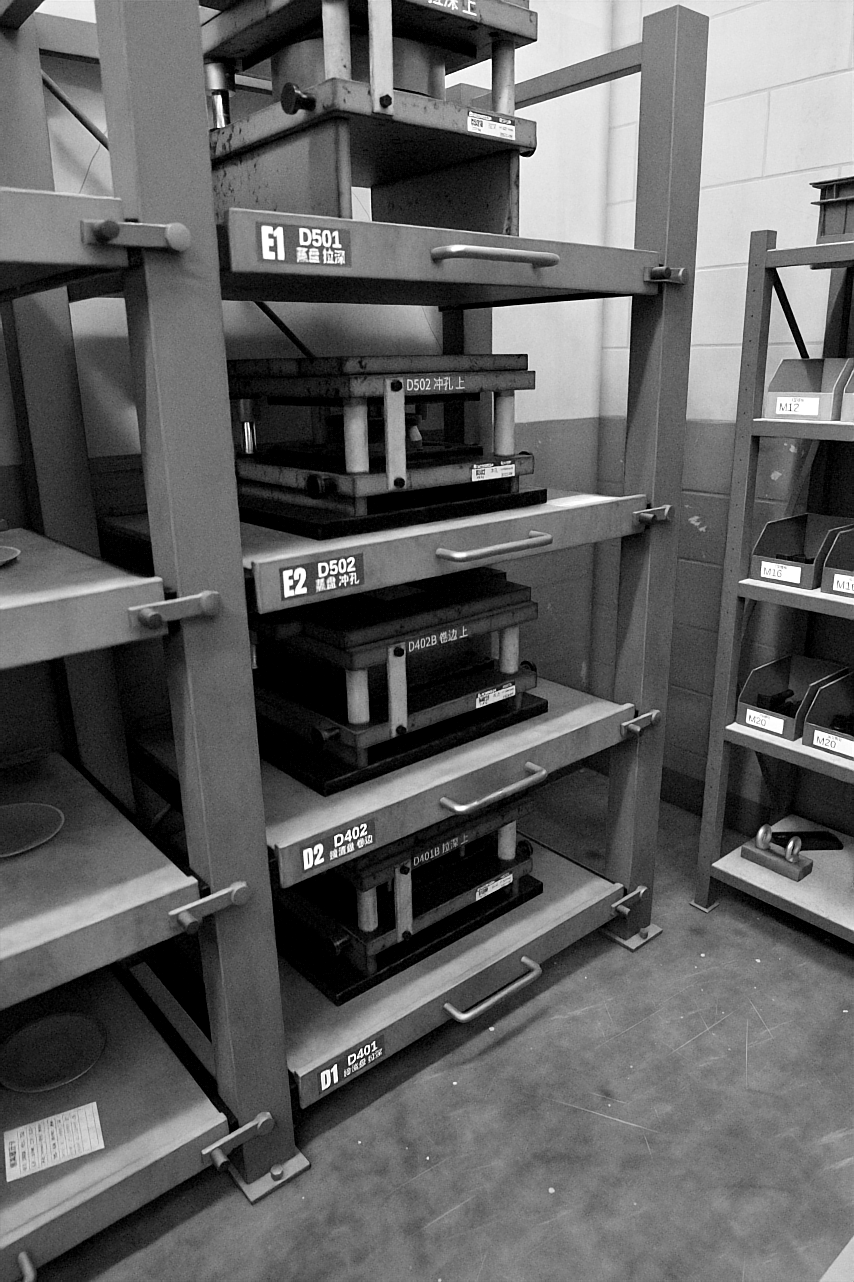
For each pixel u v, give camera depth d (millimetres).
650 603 1870
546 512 1598
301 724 1726
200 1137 1407
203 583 1191
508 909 1985
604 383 2663
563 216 2425
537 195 2347
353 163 1602
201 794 1266
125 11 965
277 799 1558
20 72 1401
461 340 2125
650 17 1567
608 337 2615
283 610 1654
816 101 2014
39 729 1813
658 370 1719
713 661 2573
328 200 1344
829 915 1995
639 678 1922
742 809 2602
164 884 1306
